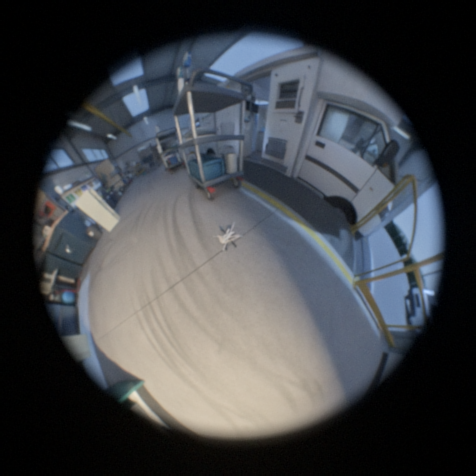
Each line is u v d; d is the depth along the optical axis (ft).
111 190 2.736
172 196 2.759
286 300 1.226
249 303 1.236
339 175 2.059
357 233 2.421
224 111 2.796
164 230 1.939
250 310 1.169
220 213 2.219
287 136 2.291
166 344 0.580
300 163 3.391
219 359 0.596
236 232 1.940
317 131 1.443
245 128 3.804
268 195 2.700
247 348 0.757
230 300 1.260
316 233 1.987
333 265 1.485
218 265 1.573
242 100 0.551
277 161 3.783
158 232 1.903
